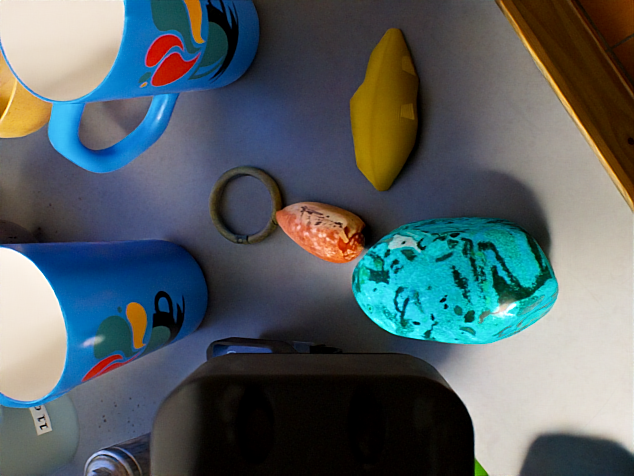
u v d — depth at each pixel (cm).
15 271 44.7
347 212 42.0
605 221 36.6
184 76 41.2
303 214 42.3
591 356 37.4
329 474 11.9
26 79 40.2
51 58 41.9
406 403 11.9
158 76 39.5
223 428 11.9
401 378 11.9
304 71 44.2
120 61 36.3
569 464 38.2
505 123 38.7
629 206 36.1
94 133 52.6
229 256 47.7
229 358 13.7
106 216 52.5
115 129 51.6
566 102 37.4
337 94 43.2
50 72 41.4
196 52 40.4
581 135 36.9
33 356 45.3
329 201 43.9
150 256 45.2
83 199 53.5
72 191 54.0
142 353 44.8
